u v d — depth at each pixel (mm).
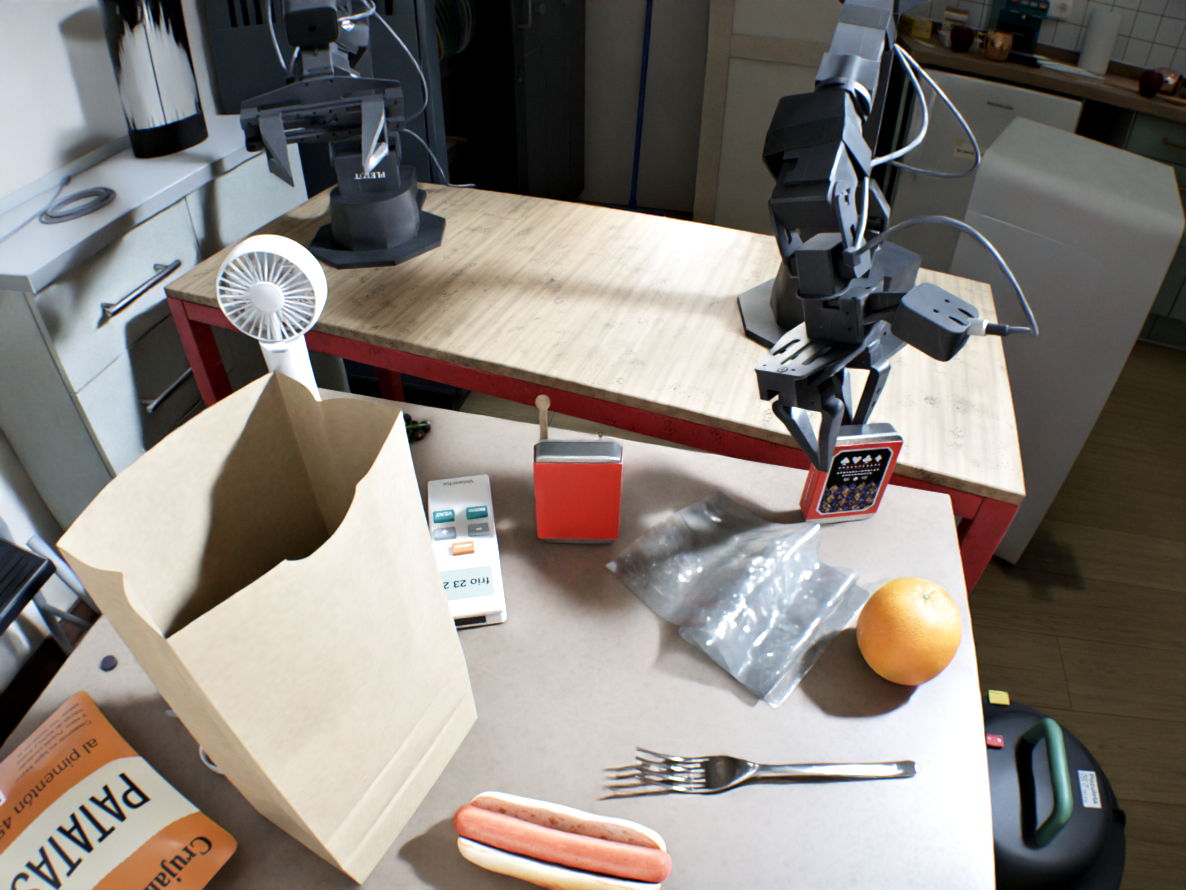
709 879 379
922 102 512
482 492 607
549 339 817
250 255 573
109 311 928
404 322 848
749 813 411
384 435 307
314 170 1526
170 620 309
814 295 496
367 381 1920
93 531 255
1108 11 1944
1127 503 1646
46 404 974
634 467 662
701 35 2564
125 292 996
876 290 480
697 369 771
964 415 711
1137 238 982
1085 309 1099
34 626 1203
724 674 491
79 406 949
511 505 623
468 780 429
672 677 490
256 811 402
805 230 778
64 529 1246
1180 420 1933
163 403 1126
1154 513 1613
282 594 231
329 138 627
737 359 787
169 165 1095
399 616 313
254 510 347
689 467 662
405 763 377
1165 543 1528
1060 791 663
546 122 2362
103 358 975
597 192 3108
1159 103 1755
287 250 562
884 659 452
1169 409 1979
